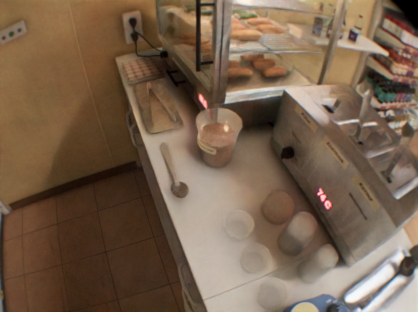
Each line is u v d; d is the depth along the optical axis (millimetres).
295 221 523
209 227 611
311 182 600
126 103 1418
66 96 1218
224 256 570
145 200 1738
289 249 546
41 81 1075
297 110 558
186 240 593
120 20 985
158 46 1183
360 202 444
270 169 706
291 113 587
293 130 605
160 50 1116
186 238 596
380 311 453
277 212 594
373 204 406
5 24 719
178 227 612
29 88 1070
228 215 628
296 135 600
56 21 850
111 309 1336
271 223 613
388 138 489
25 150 1367
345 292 503
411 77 1415
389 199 390
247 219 620
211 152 647
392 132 506
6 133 1205
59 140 1430
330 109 584
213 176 694
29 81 1039
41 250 1528
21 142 1308
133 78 945
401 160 410
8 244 1543
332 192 529
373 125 512
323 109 531
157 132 781
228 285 533
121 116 1480
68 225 1635
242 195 659
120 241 1573
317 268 462
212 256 571
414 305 450
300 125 569
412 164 440
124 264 1490
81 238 1583
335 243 559
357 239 475
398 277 501
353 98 527
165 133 791
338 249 552
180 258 983
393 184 408
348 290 493
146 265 1487
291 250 544
